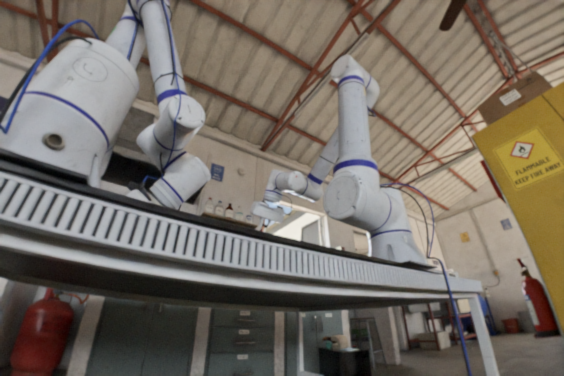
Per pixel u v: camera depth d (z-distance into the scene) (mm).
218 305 1428
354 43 2133
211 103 3095
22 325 1188
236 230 362
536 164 999
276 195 1168
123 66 394
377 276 450
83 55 338
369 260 528
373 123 3642
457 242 5471
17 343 1126
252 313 1878
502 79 3188
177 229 272
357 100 837
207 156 3083
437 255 5516
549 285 833
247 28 2415
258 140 3627
